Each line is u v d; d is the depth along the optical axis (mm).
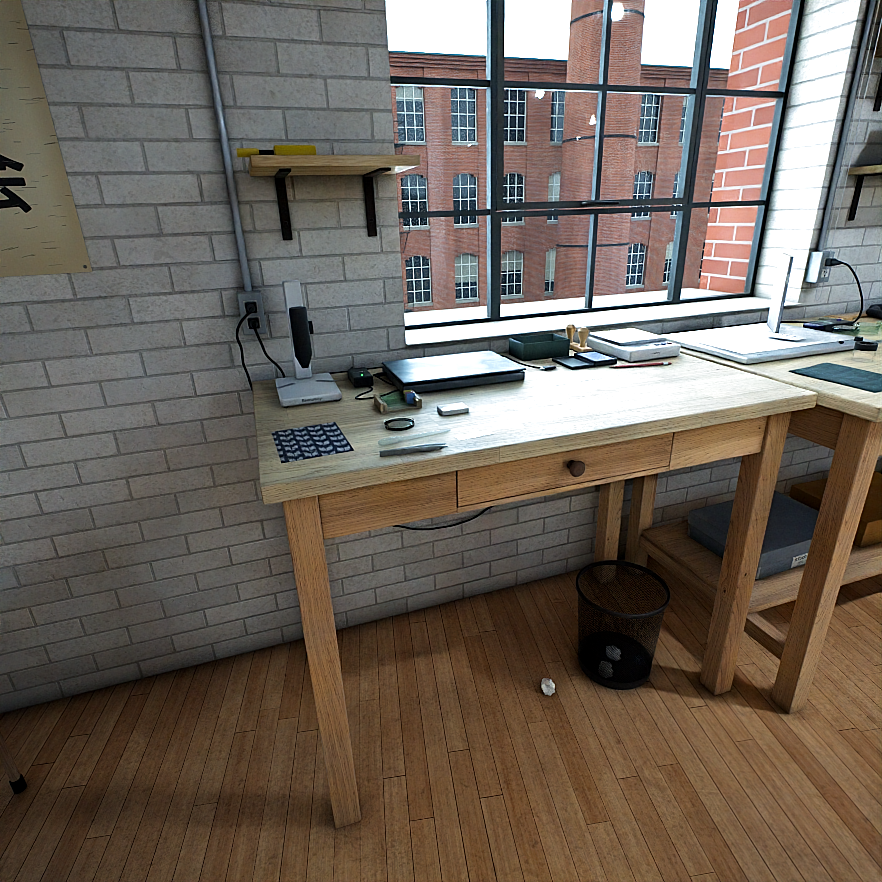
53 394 1363
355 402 1283
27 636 1553
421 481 1028
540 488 1124
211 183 1315
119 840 1262
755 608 1627
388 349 1598
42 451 1400
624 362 1537
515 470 1089
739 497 1379
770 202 2081
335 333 1533
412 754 1440
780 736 1452
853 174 1889
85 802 1349
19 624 1534
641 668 1678
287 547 1717
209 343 1437
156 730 1535
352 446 1034
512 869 1179
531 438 1040
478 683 1651
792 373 1381
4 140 1167
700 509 1962
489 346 1698
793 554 1757
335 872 1185
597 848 1212
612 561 1711
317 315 1501
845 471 1255
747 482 1348
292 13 1250
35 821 1310
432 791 1345
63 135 1196
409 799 1328
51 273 1274
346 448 1023
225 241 1367
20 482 1409
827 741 1434
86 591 1562
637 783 1346
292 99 1308
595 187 1849
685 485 2184
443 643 1811
